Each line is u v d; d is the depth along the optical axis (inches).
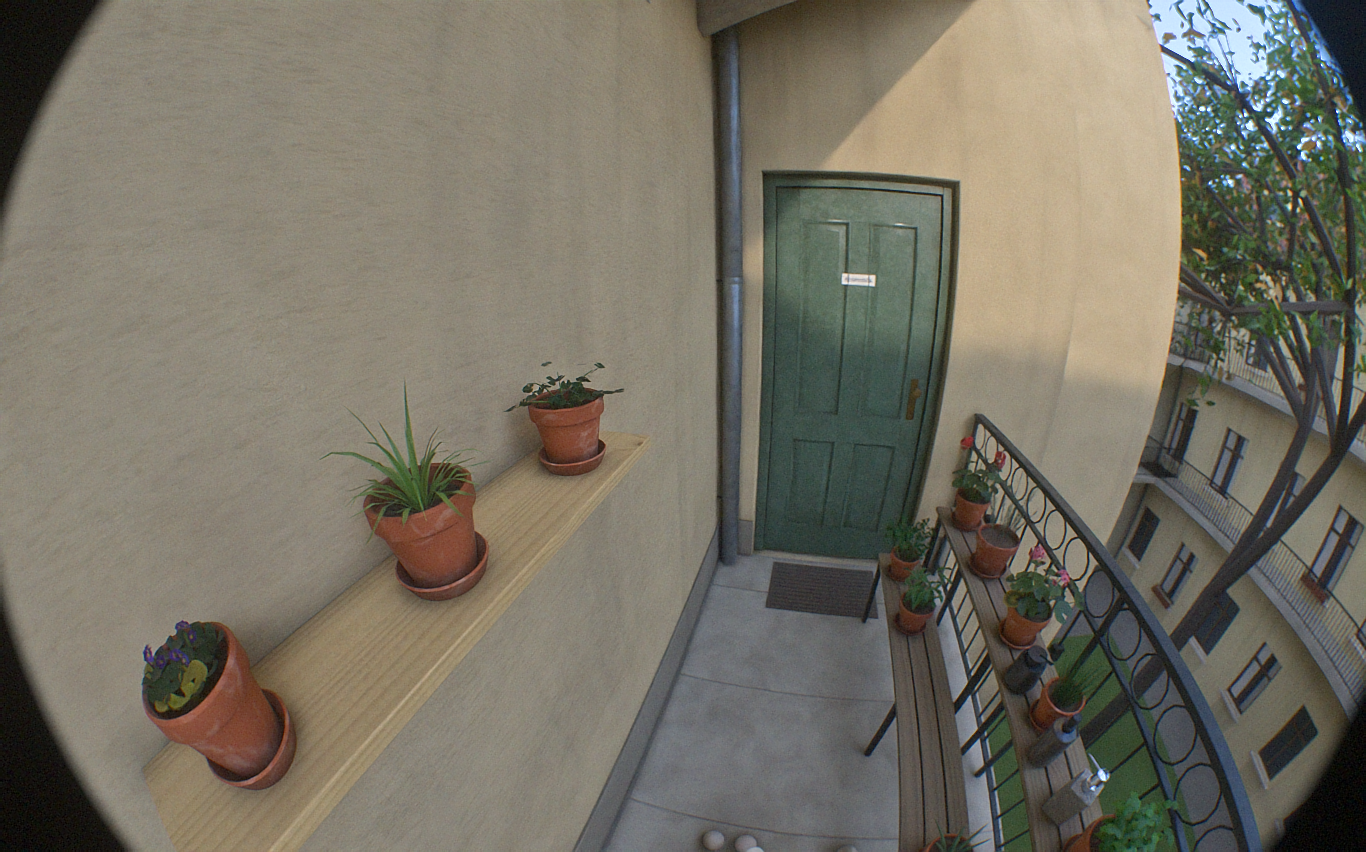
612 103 29.27
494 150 18.26
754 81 59.82
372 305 13.24
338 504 12.10
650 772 44.54
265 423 9.08
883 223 65.75
